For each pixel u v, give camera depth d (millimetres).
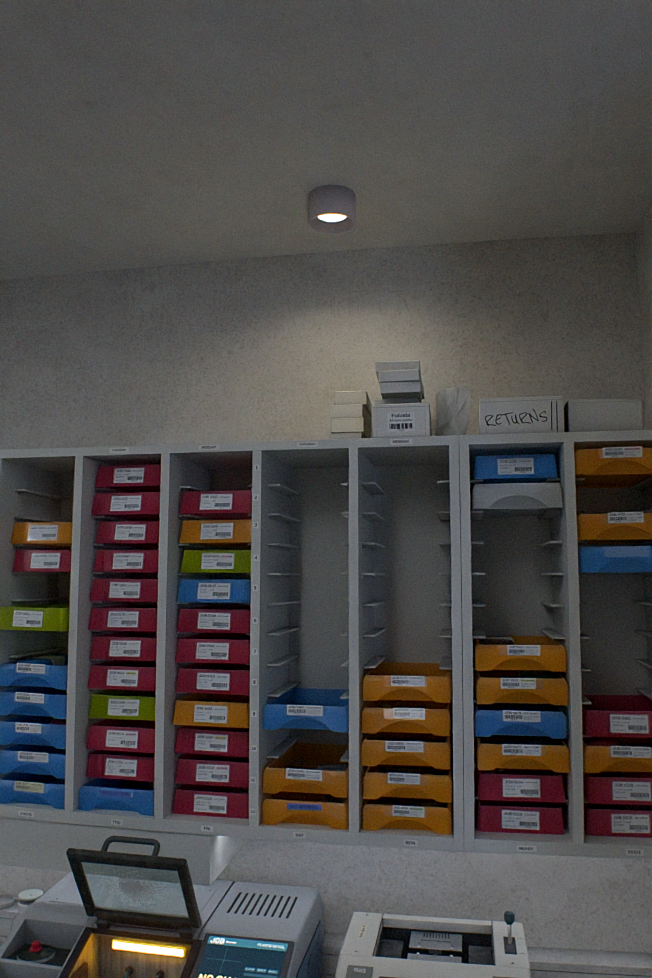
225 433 1831
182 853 1458
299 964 1369
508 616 1645
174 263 1903
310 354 1816
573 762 1347
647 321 1621
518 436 1431
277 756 1500
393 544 1709
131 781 1717
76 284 1954
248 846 1708
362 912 1501
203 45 1100
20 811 1524
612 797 1365
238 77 1176
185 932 1369
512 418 1450
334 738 1683
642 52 1102
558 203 1582
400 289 1794
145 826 1474
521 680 1392
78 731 1540
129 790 1506
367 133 1333
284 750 1551
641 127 1297
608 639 1602
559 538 1503
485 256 1766
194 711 1504
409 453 1554
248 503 1549
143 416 1876
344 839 1403
